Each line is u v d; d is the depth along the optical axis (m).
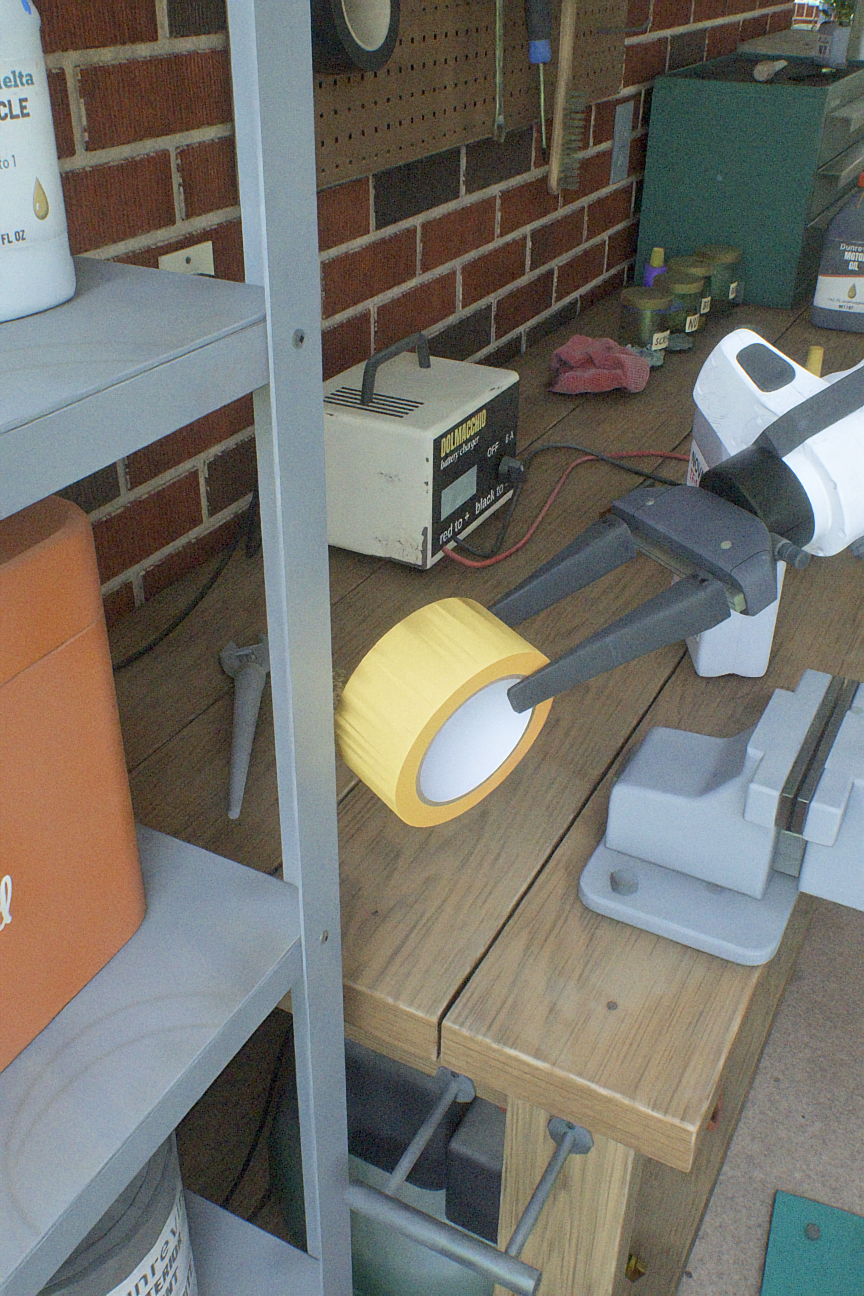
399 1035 0.722
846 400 0.629
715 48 2.212
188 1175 1.368
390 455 1.110
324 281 1.249
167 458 1.093
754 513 0.634
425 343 1.211
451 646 0.584
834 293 1.849
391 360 1.251
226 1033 0.573
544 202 1.699
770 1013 1.581
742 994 0.719
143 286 0.480
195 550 1.168
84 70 0.890
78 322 0.438
